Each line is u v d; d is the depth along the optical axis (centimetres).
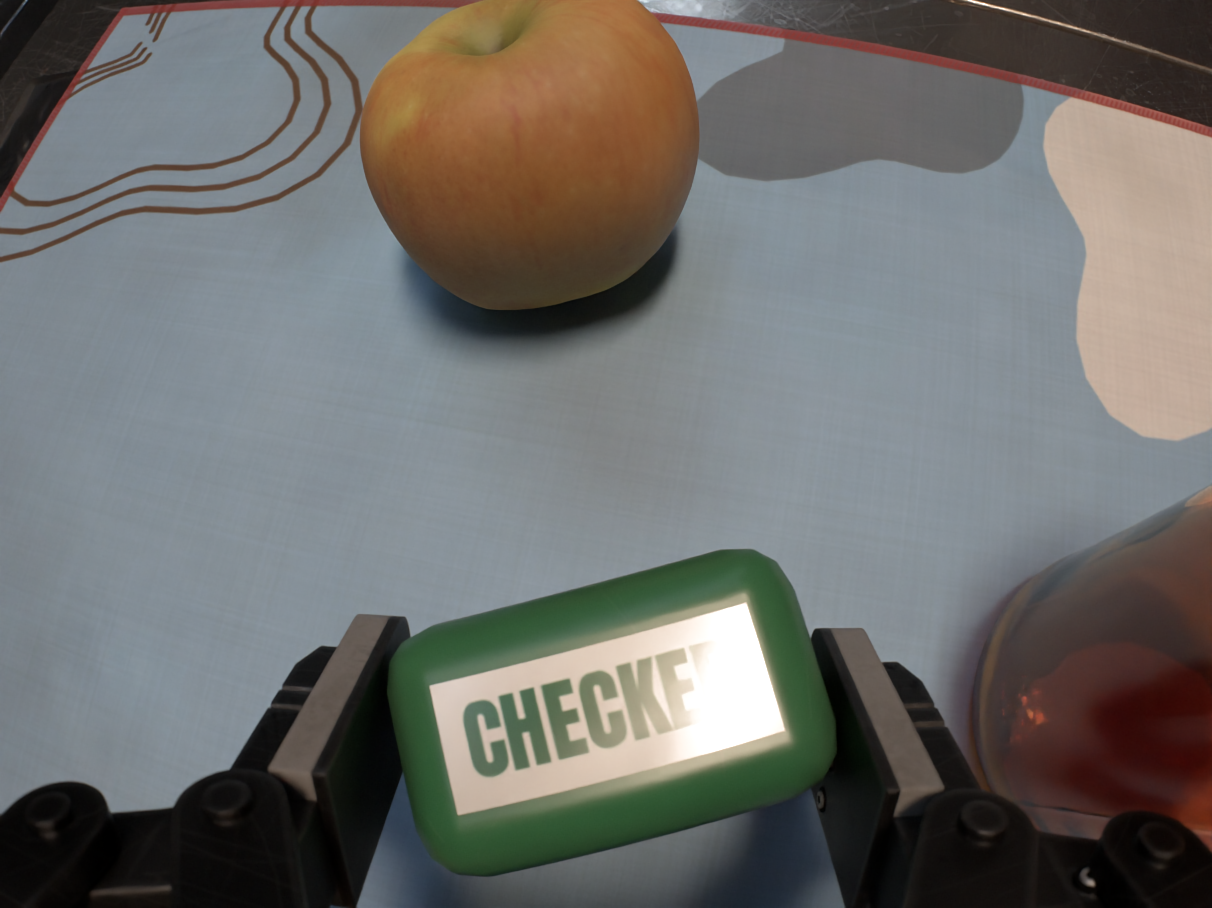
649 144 13.6
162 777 15.5
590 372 18.3
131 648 16.5
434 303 19.2
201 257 20.2
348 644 10.2
